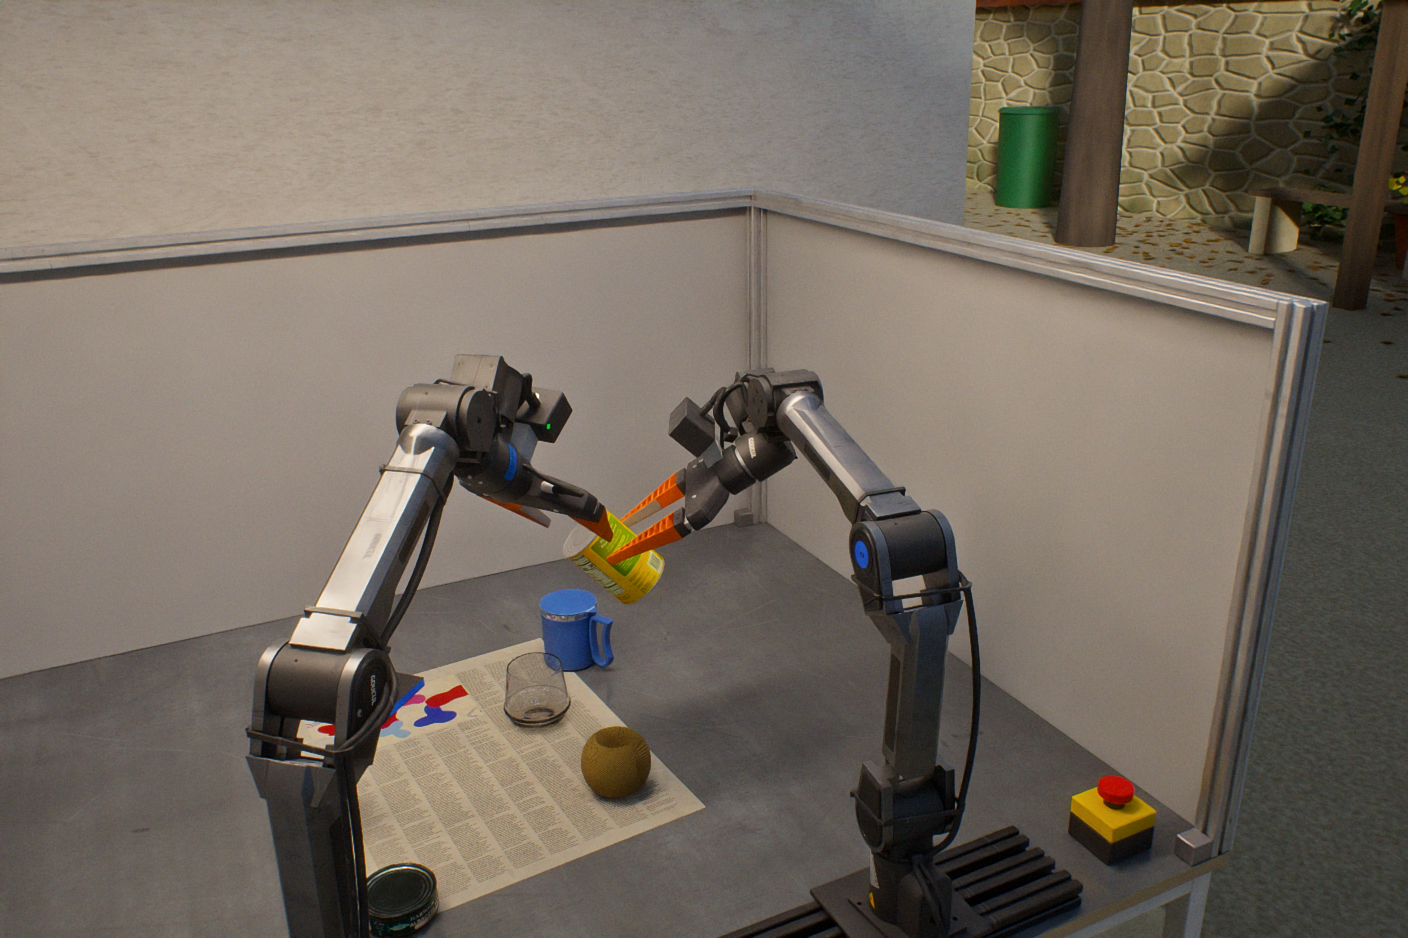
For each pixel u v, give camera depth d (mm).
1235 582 1212
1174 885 1293
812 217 1856
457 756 1532
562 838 1369
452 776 1490
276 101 1744
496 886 1292
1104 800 1324
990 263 1526
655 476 2150
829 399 1965
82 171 1653
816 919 1192
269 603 1895
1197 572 1296
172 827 1400
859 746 1537
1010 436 1550
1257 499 1171
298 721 897
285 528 1868
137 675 1746
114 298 1651
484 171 1926
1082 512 1449
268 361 1775
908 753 1095
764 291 2096
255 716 853
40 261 1571
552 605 1720
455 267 1860
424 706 1650
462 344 1905
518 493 1148
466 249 1858
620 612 1913
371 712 864
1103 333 1364
